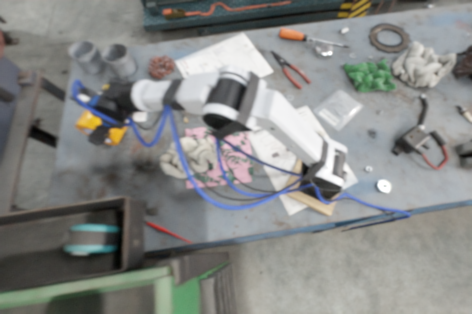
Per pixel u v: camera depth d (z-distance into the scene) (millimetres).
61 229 448
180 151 372
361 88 750
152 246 598
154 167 682
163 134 723
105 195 652
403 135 654
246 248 1412
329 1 1991
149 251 599
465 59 757
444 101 748
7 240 442
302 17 2095
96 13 2264
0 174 668
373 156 680
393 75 792
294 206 628
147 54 854
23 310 462
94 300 466
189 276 397
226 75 364
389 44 847
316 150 440
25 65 2023
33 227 451
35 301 467
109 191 656
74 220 454
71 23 2216
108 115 460
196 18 1944
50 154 1685
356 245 1404
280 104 364
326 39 863
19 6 2331
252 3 2002
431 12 907
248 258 1390
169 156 617
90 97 522
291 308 1287
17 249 436
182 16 1933
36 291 326
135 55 854
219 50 852
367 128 716
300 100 761
